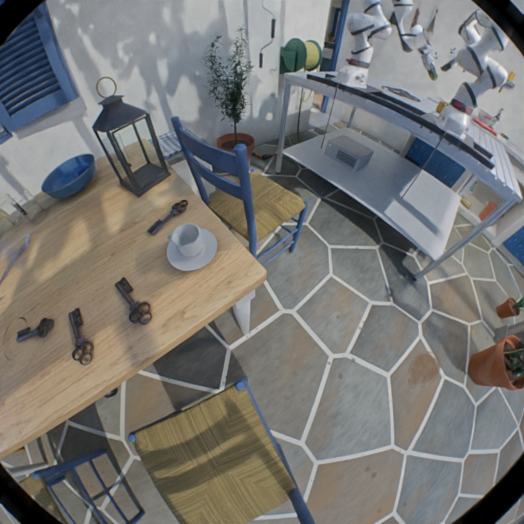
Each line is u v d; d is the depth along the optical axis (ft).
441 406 2.543
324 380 2.986
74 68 2.233
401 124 2.616
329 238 4.625
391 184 4.803
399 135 7.251
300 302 3.760
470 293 3.837
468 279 4.065
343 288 3.916
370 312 3.635
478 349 3.053
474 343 3.139
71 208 1.646
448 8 2.647
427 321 3.492
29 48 1.313
